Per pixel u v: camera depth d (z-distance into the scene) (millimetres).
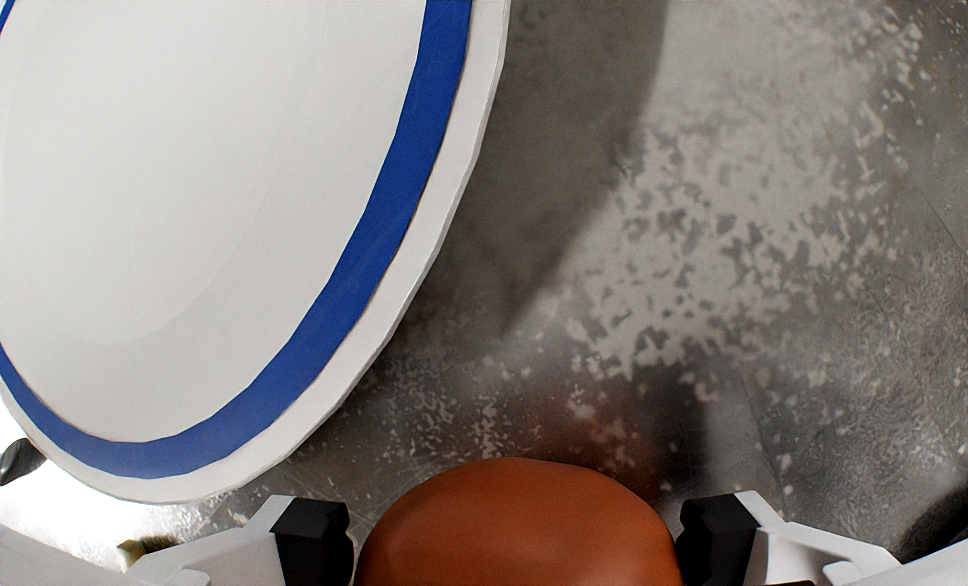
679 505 114
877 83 97
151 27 130
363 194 111
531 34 113
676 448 114
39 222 148
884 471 103
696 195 109
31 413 145
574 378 118
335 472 132
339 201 113
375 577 81
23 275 153
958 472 97
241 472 120
